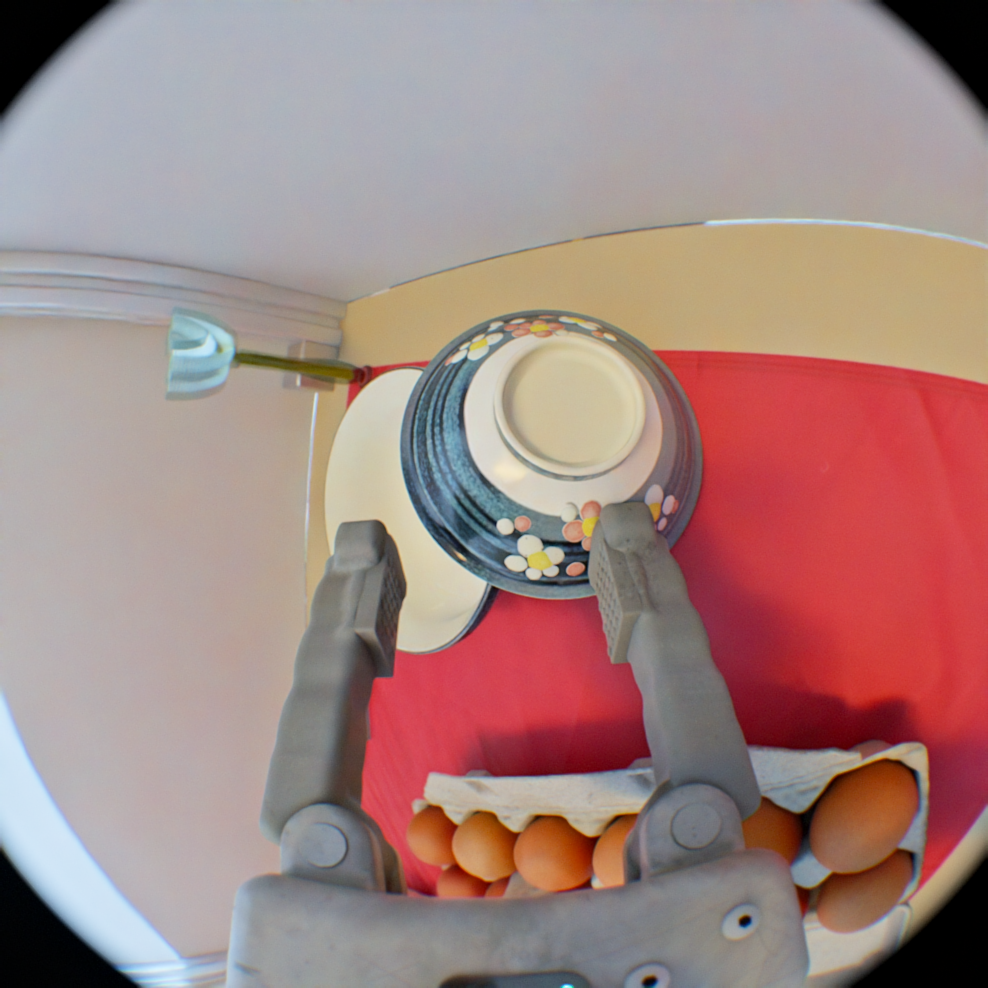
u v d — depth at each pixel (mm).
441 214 186
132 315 216
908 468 106
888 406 111
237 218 176
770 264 139
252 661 355
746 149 98
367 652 103
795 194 111
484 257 238
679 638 92
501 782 166
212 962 221
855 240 112
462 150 131
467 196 167
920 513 103
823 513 130
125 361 241
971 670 77
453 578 225
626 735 180
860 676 113
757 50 53
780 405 141
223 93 79
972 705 73
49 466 200
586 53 74
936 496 98
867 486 118
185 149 105
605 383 139
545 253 213
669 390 153
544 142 122
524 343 146
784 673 135
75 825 168
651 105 91
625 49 69
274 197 160
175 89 68
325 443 364
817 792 91
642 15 54
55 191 89
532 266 218
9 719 144
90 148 75
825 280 124
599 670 192
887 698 103
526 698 220
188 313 225
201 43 52
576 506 132
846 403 123
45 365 185
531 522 134
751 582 148
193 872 269
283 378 352
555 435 134
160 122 82
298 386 329
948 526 94
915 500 104
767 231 137
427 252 235
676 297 168
